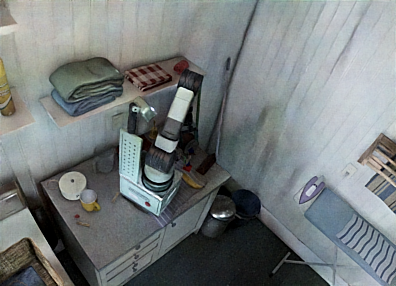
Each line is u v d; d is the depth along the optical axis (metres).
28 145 1.259
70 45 1.094
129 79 1.356
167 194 1.329
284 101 2.016
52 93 1.135
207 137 2.744
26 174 1.361
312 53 1.711
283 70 1.918
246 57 2.099
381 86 1.478
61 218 1.403
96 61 1.176
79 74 1.074
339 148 1.836
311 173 2.088
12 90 1.001
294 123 2.029
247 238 2.538
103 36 1.183
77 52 1.141
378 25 1.360
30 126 0.913
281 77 1.953
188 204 1.594
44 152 1.364
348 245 1.644
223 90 2.340
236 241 2.494
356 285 2.149
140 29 1.306
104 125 1.576
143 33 1.336
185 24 1.501
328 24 1.558
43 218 1.567
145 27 1.319
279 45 1.858
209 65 1.943
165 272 2.162
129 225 1.424
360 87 1.573
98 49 1.210
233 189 2.832
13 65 0.964
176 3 1.351
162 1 1.281
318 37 1.638
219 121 2.387
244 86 2.229
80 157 1.599
